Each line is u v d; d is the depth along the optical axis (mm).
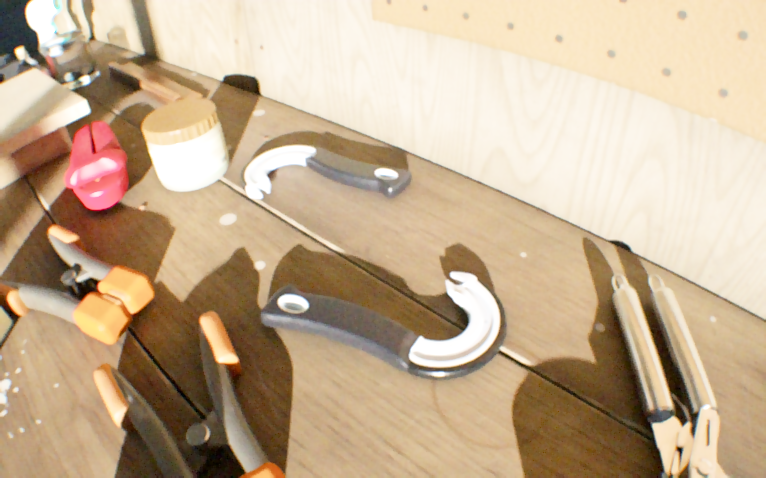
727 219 288
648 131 300
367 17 414
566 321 308
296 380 279
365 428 254
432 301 326
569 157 358
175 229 390
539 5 278
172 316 317
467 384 274
